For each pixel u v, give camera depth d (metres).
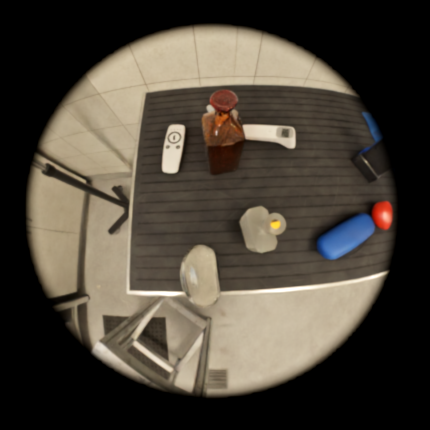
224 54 0.452
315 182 0.390
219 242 0.370
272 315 1.083
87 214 1.292
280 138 0.372
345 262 0.348
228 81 0.554
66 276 0.989
